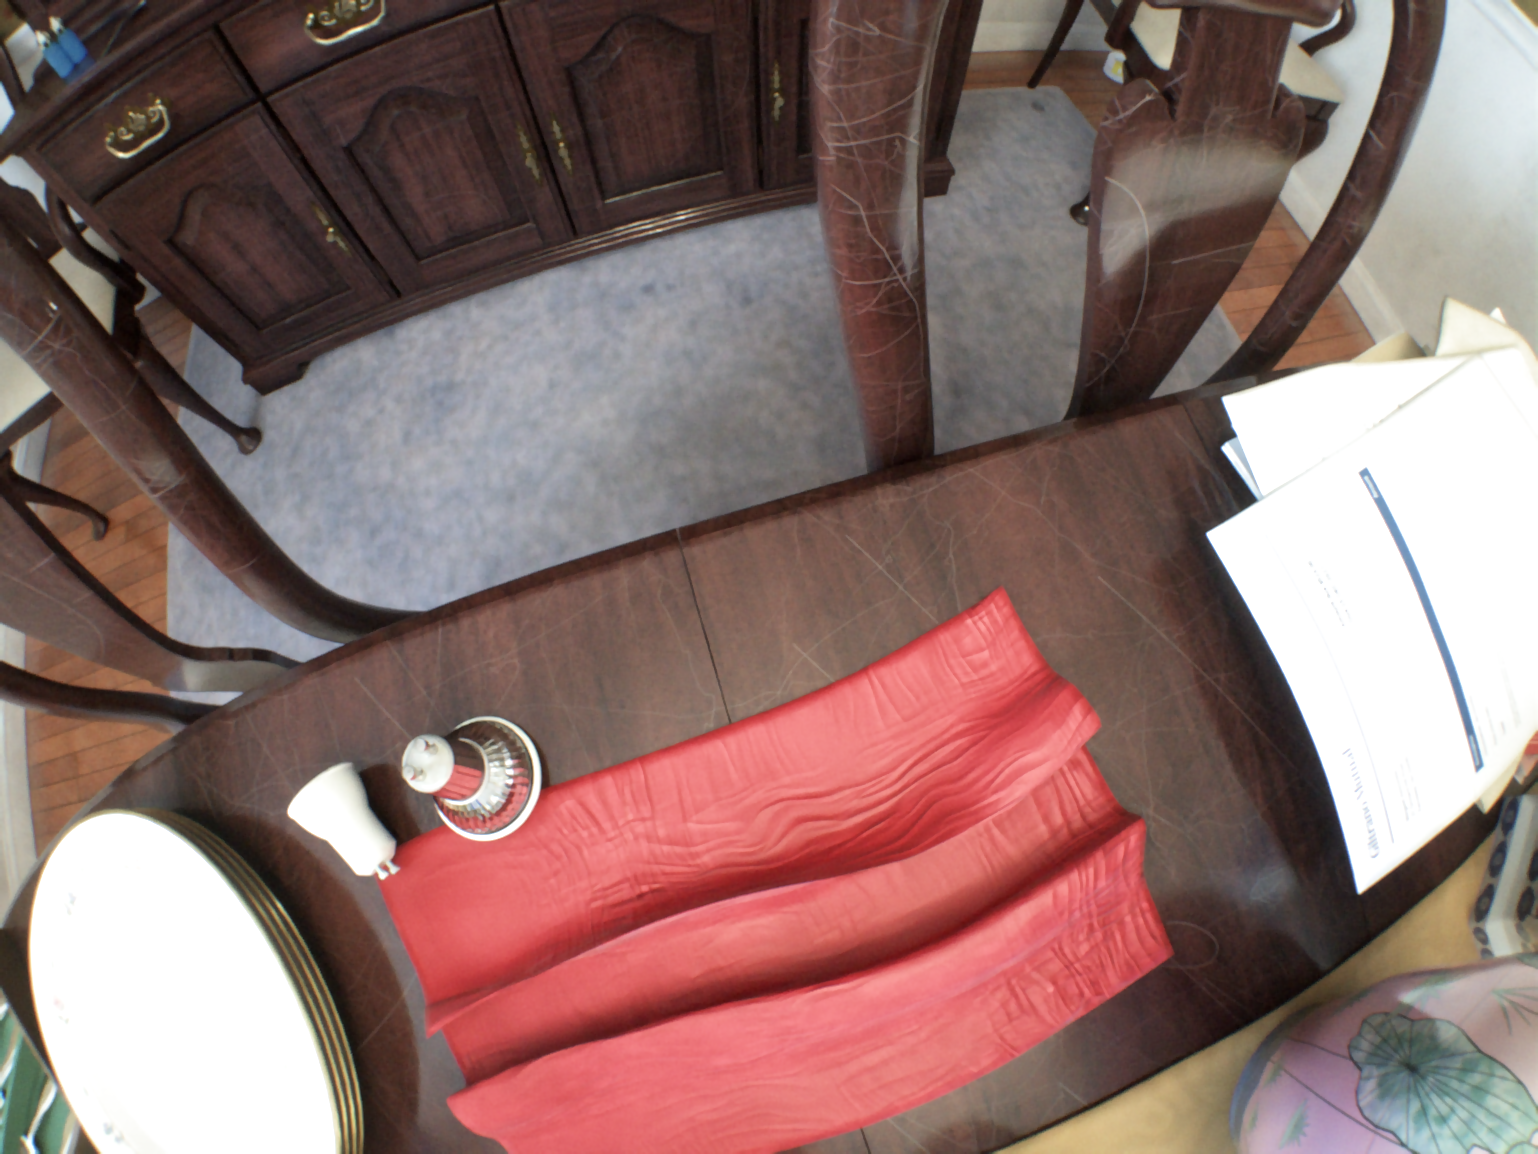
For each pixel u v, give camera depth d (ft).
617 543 3.688
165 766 0.963
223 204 2.561
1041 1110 0.822
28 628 0.924
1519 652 0.805
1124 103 0.724
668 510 3.742
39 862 0.887
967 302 4.161
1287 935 0.885
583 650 1.039
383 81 2.405
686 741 0.997
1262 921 0.896
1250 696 1.011
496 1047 0.847
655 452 3.845
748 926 0.913
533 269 4.006
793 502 1.125
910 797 0.963
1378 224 3.789
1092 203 0.868
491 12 2.313
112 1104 0.650
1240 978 0.869
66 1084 0.622
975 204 4.431
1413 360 0.950
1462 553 0.844
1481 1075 0.351
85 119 1.682
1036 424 3.902
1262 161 0.833
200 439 3.938
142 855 0.800
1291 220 4.594
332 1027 0.771
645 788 0.976
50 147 1.661
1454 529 0.852
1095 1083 0.831
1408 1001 0.548
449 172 3.073
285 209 2.822
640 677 1.028
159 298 4.428
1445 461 0.880
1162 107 0.720
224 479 3.838
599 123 3.145
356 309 3.695
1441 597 0.842
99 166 1.928
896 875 0.936
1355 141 3.646
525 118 2.939
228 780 0.962
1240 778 0.970
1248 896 0.911
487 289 4.042
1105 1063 0.841
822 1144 0.814
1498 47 2.028
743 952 0.902
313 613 1.256
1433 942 0.839
